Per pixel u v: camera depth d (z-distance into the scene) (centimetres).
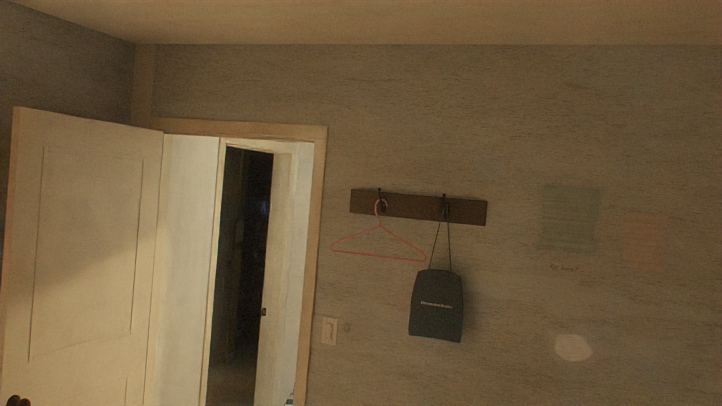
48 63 274.5
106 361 291.1
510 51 256.8
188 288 360.2
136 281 305.3
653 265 237.8
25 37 263.0
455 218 262.3
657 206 237.5
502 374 257.1
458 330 258.1
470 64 262.5
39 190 247.2
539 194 252.4
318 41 281.0
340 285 282.2
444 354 265.5
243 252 776.4
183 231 351.5
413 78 271.0
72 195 263.2
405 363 271.4
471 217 260.0
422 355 268.8
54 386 263.1
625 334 241.1
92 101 299.1
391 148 274.2
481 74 260.9
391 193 272.1
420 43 268.4
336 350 282.6
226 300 634.8
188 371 367.1
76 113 291.0
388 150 274.7
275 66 294.2
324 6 224.4
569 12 207.2
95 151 272.7
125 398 305.4
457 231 263.9
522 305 254.5
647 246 238.6
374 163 276.9
